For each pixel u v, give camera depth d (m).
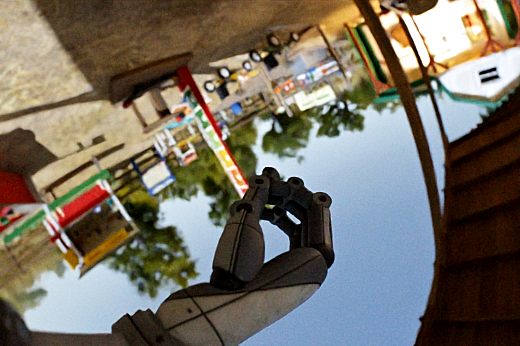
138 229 6.513
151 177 8.318
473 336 0.981
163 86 2.692
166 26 1.512
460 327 1.158
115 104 2.227
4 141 1.191
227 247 0.114
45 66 0.969
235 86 6.210
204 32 1.990
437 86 3.975
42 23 0.681
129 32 1.294
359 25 5.247
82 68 1.296
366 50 5.606
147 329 0.079
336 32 5.329
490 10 2.570
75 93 1.525
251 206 0.149
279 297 0.101
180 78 2.465
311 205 0.168
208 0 1.461
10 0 0.429
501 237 1.405
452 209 2.395
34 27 0.659
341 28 5.052
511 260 1.136
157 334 0.077
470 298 1.291
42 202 2.086
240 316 0.091
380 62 5.461
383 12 3.943
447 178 2.594
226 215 28.550
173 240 13.628
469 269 1.539
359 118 32.021
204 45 2.311
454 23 3.436
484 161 2.351
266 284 0.103
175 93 3.530
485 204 1.895
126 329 0.076
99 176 3.792
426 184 1.519
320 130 47.436
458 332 1.136
